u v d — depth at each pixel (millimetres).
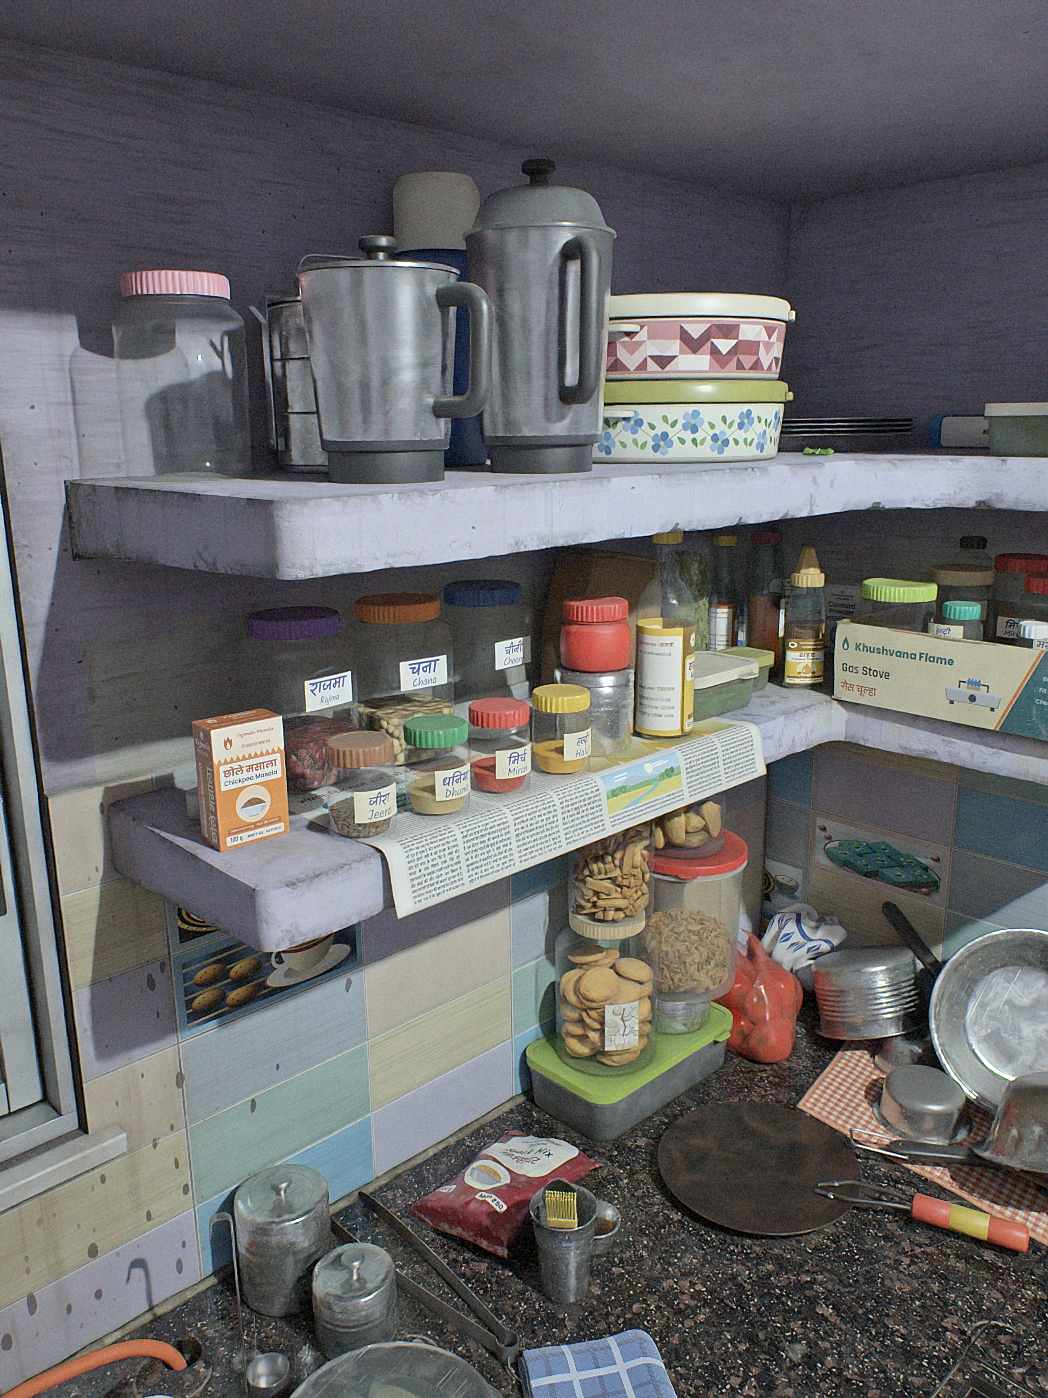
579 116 1163
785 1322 1169
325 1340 1125
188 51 941
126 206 989
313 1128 1303
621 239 1430
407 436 863
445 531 829
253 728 934
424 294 839
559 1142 1402
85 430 997
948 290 1520
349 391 850
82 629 1024
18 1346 1088
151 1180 1162
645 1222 1316
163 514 865
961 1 847
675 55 967
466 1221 1262
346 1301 1105
